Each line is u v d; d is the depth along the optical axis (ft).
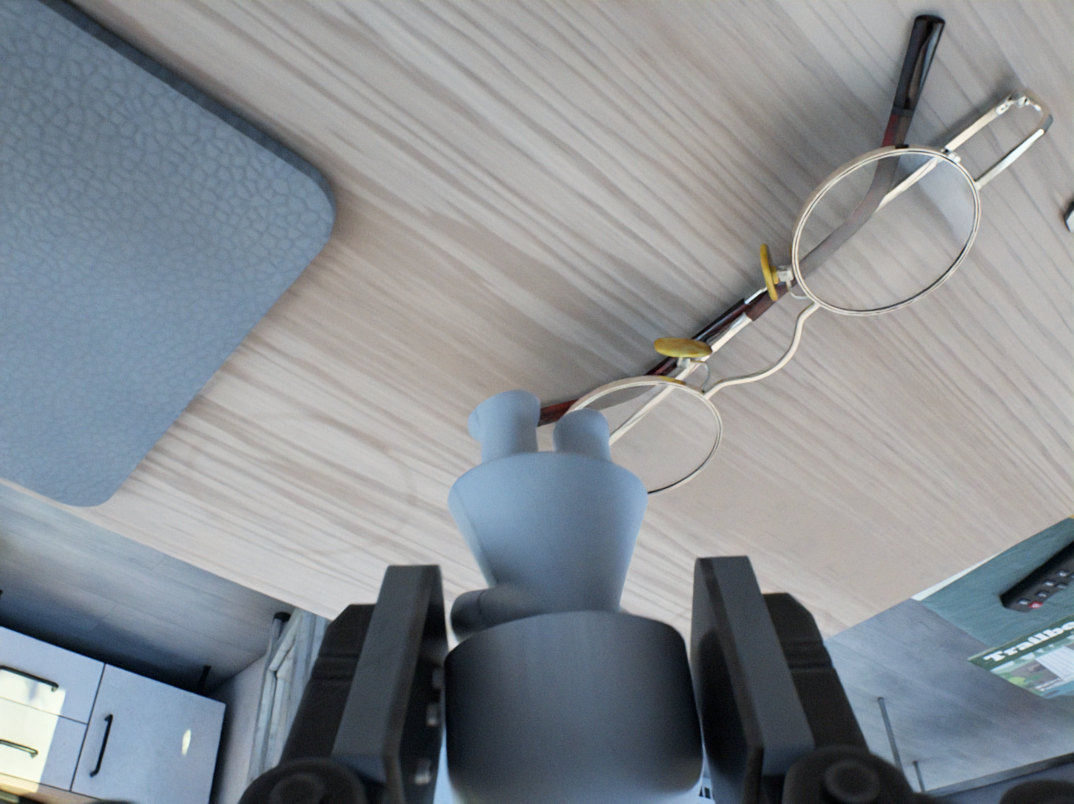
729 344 0.653
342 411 0.690
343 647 0.344
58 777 5.236
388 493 0.769
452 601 0.905
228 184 0.519
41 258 0.550
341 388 0.672
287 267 0.567
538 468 0.403
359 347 0.642
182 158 0.504
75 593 5.822
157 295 0.578
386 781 0.276
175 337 0.606
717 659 0.328
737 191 0.555
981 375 0.688
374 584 0.877
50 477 0.715
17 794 5.134
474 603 0.389
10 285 0.565
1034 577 3.134
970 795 6.690
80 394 0.644
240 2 0.453
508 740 0.324
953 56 0.488
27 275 0.560
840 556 0.875
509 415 0.442
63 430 0.673
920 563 0.895
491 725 0.331
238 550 0.827
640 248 0.586
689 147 0.531
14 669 5.309
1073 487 0.810
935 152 0.476
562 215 0.565
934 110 0.514
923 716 7.995
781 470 0.767
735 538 0.841
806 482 0.781
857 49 0.485
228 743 6.269
